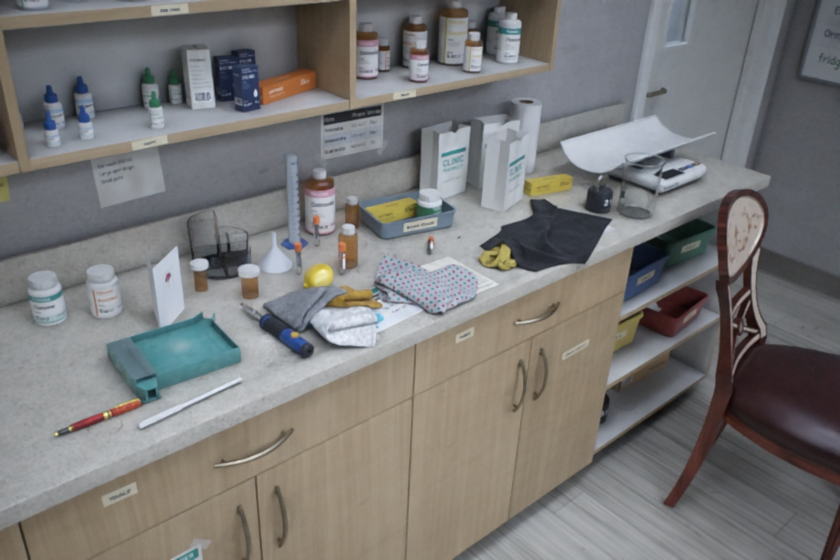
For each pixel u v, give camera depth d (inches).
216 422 53.05
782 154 148.98
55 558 49.10
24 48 58.03
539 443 87.20
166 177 70.18
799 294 148.83
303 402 58.81
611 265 82.45
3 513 44.82
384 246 77.04
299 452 60.71
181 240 72.66
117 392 54.63
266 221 78.39
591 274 80.36
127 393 54.58
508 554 89.57
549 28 85.23
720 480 102.15
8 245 63.15
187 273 70.30
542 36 86.25
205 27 66.84
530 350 78.23
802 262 152.23
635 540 92.33
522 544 90.98
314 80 72.40
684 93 131.36
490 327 71.72
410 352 65.19
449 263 74.39
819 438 79.86
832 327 138.43
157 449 50.53
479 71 81.09
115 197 67.53
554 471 92.57
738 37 136.30
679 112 132.69
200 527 56.63
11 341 59.54
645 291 95.74
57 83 60.55
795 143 146.52
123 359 55.65
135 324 62.45
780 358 90.32
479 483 81.61
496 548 90.27
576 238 80.49
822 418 81.17
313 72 71.98
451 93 90.21
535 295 74.75
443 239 79.09
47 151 54.84
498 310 71.52
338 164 83.00
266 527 61.53
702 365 116.07
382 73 79.00
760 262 158.56
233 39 69.01
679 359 118.89
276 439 58.40
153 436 50.74
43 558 48.49
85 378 55.88
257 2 60.22
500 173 84.54
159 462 51.72
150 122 60.16
